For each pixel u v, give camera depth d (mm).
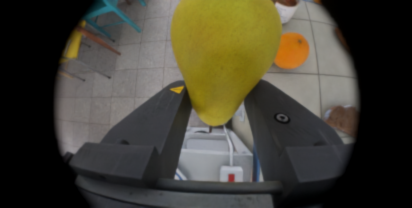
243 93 81
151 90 1322
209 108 88
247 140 468
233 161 320
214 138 711
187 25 58
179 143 80
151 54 1360
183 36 61
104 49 1445
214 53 57
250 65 62
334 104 281
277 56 261
